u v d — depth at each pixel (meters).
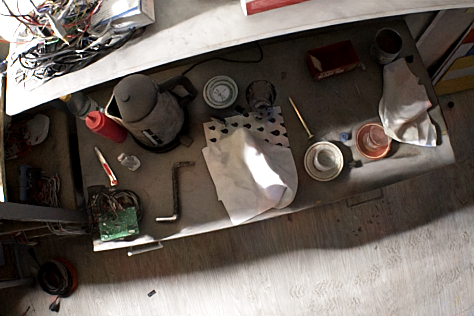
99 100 1.021
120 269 1.761
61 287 1.606
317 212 1.803
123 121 0.780
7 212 0.635
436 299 1.657
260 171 0.888
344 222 1.785
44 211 0.800
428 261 1.712
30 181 0.919
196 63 1.028
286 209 0.932
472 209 1.762
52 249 1.789
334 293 1.702
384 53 0.942
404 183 1.817
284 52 1.032
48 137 1.043
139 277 1.749
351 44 0.967
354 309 1.675
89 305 1.711
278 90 1.006
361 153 0.945
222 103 0.992
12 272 1.597
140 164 0.972
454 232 1.739
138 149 0.982
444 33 1.254
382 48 0.976
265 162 0.886
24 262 1.769
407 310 1.654
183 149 0.978
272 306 1.699
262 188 0.895
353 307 1.678
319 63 0.995
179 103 0.939
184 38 0.579
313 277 1.727
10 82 0.580
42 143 1.040
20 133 0.984
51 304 1.640
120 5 0.518
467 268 1.684
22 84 0.577
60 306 1.706
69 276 1.677
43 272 1.627
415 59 1.016
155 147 0.956
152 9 0.554
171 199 0.948
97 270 1.760
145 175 0.965
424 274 1.696
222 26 0.582
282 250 1.765
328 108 0.990
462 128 1.871
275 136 0.975
